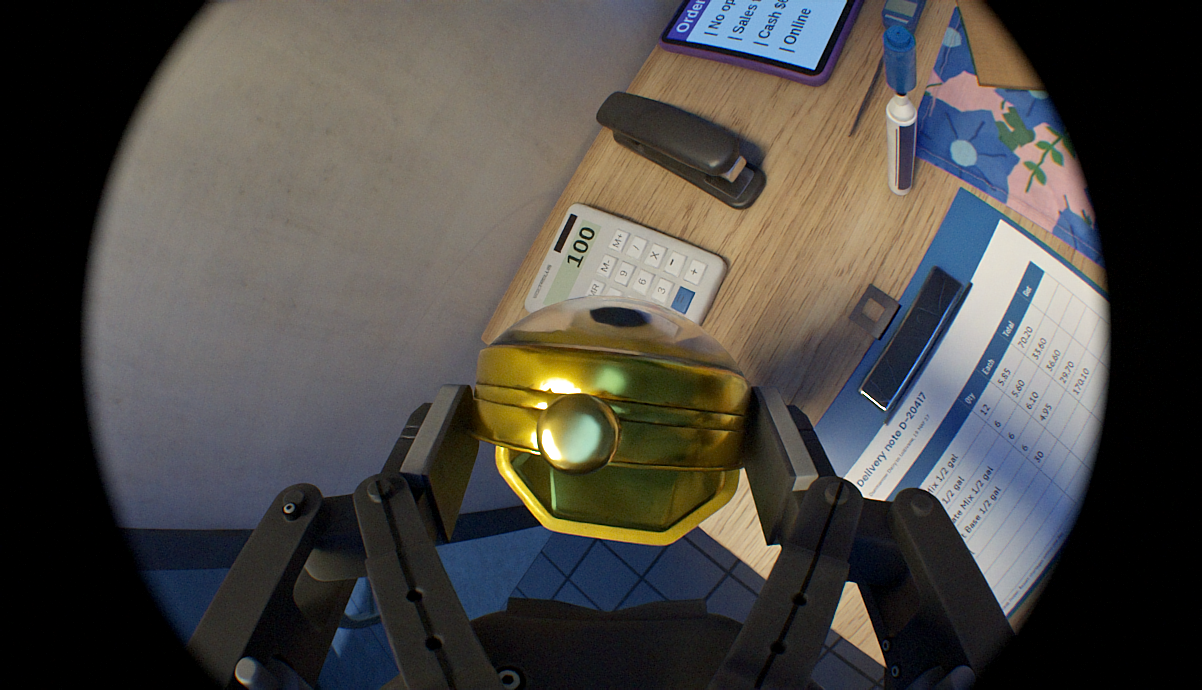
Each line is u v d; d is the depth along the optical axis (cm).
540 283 40.7
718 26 36.6
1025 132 22.9
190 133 19.4
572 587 118.5
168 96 17.2
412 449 10.0
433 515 9.9
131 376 22.3
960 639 5.0
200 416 28.1
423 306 40.2
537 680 5.5
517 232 43.7
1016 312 22.7
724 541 31.2
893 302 27.6
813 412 29.7
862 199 29.8
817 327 30.5
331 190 28.9
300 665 6.4
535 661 5.8
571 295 39.1
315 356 34.3
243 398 30.6
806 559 6.6
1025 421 21.4
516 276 45.0
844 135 30.9
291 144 25.0
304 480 38.8
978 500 22.3
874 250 29.0
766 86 34.8
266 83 21.5
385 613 5.8
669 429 9.3
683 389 9.5
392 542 7.6
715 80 37.3
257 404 31.9
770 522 10.0
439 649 5.3
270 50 20.5
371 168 30.3
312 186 27.7
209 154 21.1
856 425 27.8
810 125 32.4
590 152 43.0
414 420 11.6
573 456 7.0
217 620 5.4
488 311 46.3
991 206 24.3
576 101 40.0
